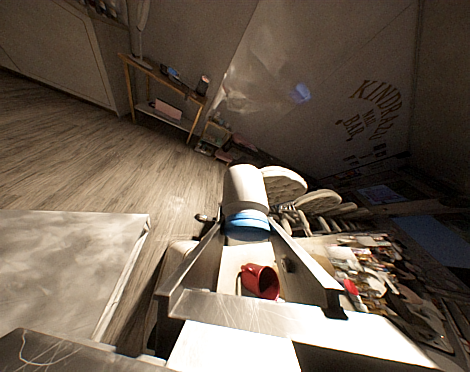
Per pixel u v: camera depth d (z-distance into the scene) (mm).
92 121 1084
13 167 645
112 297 490
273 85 1349
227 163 1865
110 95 1073
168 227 885
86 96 1075
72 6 651
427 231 2559
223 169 1813
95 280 169
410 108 1656
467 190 2239
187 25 946
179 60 1137
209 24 945
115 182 876
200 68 1197
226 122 1791
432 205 2533
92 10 694
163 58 1122
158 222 869
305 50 1092
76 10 663
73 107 1066
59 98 1045
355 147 2427
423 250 2520
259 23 943
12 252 149
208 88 1366
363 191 3634
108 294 168
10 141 702
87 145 929
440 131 1632
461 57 950
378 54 1130
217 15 906
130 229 226
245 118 1736
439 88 1231
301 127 1915
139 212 841
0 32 728
